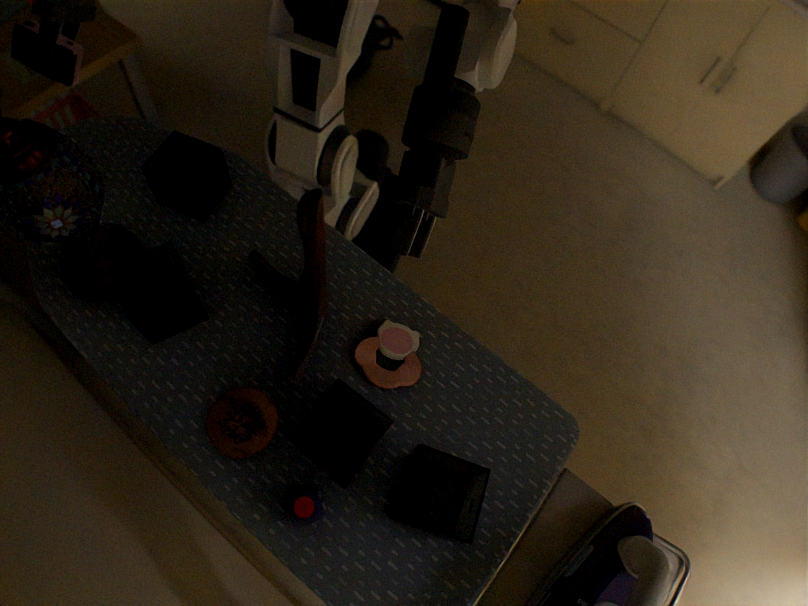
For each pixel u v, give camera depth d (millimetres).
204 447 525
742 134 1782
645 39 1792
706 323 1710
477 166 1917
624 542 475
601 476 1411
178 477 1272
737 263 1864
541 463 561
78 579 424
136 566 573
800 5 1325
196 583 705
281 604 1025
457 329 628
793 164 1869
